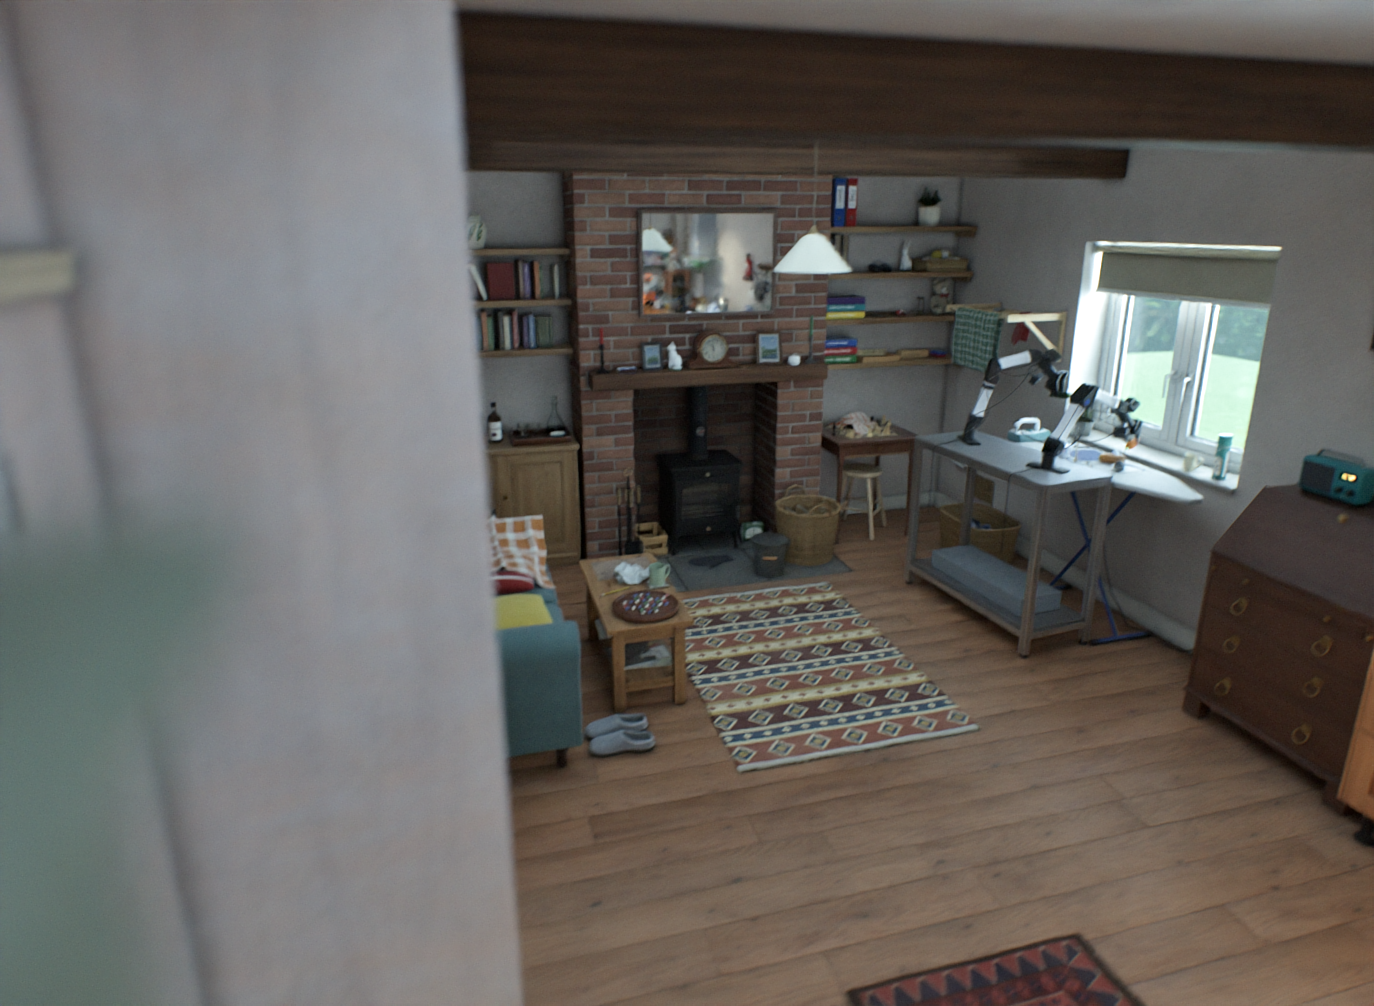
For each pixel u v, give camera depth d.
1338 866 2.854
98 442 1.125
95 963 0.151
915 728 3.639
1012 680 4.025
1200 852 2.922
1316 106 2.177
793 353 5.392
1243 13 1.648
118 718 0.115
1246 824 3.056
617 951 2.541
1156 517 4.429
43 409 0.994
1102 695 3.894
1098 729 3.633
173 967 1.256
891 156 4.083
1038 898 2.729
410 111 1.117
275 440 1.182
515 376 5.415
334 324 1.162
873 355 5.971
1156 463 4.372
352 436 1.207
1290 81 2.136
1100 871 2.840
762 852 2.935
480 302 5.007
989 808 3.148
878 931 2.605
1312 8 1.610
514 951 1.518
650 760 3.442
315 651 1.276
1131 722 3.682
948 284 6.049
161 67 1.034
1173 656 4.239
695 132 1.873
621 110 1.733
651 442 5.744
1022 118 1.970
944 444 4.690
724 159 3.877
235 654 1.246
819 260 3.504
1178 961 2.492
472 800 1.414
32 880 0.091
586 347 5.034
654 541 5.530
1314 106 2.175
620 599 3.876
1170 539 4.351
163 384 1.127
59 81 1.011
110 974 0.156
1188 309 4.378
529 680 3.207
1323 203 3.457
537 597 3.681
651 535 5.809
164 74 1.036
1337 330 3.442
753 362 5.341
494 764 1.407
